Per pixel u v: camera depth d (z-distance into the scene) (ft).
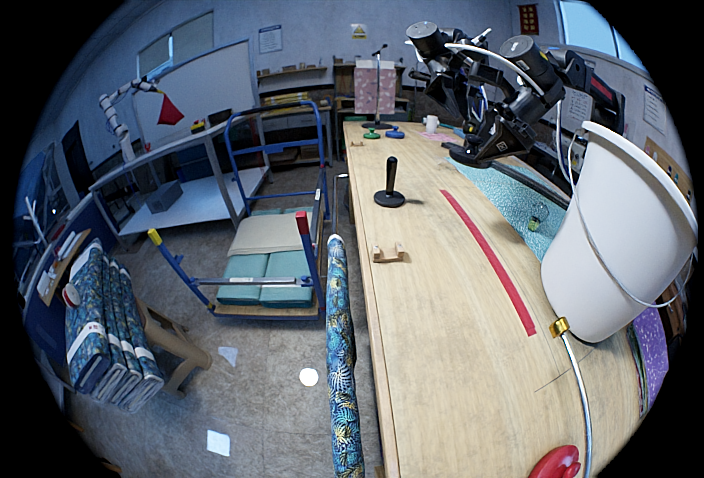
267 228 4.040
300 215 1.838
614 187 0.334
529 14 2.376
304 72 6.962
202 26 3.914
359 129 3.285
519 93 0.605
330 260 1.445
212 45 4.977
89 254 1.255
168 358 2.601
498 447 0.358
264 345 3.125
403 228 1.258
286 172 8.259
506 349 0.666
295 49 6.087
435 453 0.404
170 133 5.343
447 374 0.631
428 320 0.811
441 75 0.833
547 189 1.690
